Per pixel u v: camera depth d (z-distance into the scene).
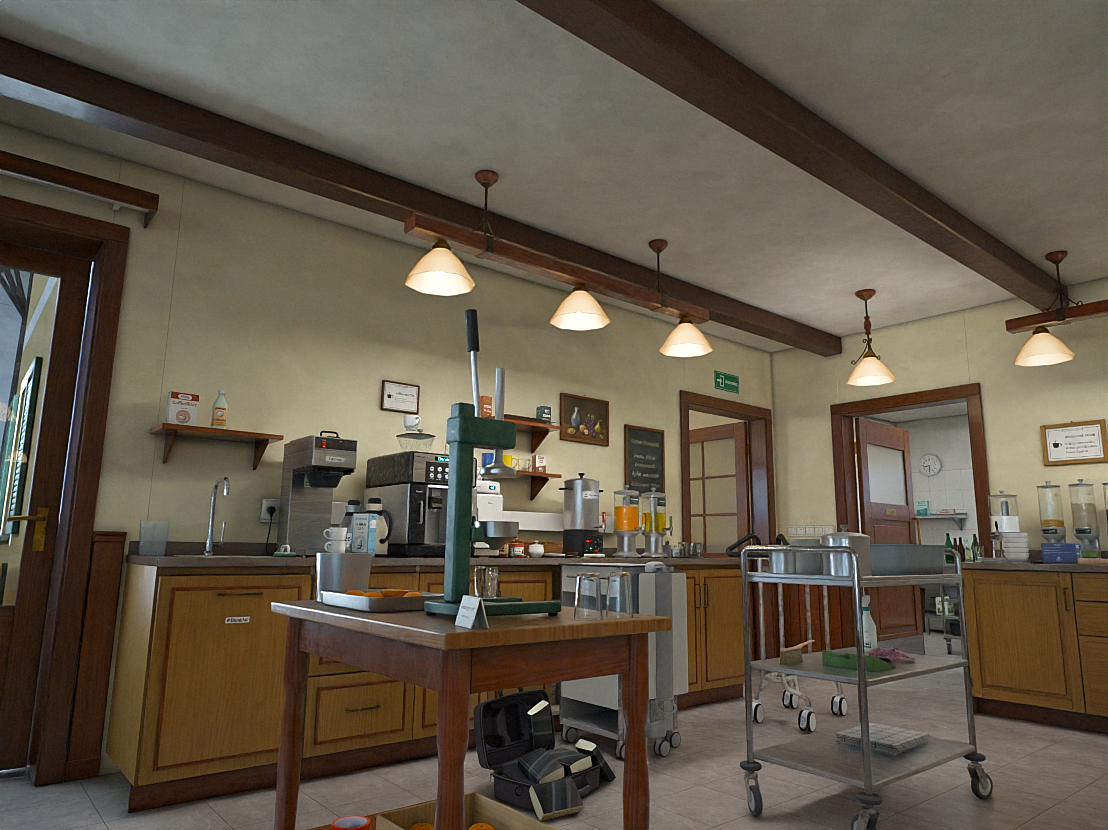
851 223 3.990
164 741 2.676
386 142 3.250
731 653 4.759
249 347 3.679
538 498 4.721
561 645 1.535
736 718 4.254
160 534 3.320
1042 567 4.242
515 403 4.701
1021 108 2.941
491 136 3.191
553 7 2.231
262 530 3.605
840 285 4.919
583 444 5.028
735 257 4.473
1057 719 4.176
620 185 3.606
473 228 3.813
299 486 3.512
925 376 5.530
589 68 2.731
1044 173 3.440
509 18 2.478
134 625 2.919
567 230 4.124
